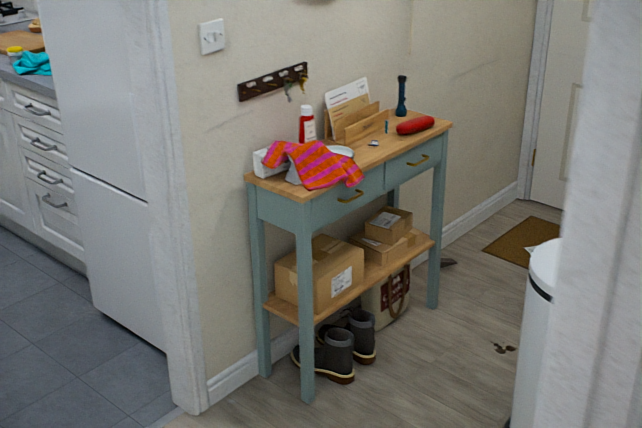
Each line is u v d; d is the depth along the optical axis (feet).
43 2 8.534
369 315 9.416
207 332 8.545
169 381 9.277
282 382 9.225
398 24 9.467
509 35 11.579
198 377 8.571
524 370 7.511
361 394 9.018
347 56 8.926
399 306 10.207
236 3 7.456
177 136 7.326
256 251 8.520
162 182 7.476
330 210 8.093
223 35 7.414
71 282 11.229
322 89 8.771
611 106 2.608
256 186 8.150
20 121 10.506
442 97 10.708
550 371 3.172
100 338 10.045
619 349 2.919
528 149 12.866
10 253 11.983
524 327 7.429
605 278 2.806
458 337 9.938
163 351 9.544
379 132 9.092
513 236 12.176
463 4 10.405
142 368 9.499
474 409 8.772
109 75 8.169
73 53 8.493
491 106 11.820
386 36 9.360
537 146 12.799
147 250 8.928
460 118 11.240
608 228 2.729
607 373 2.992
